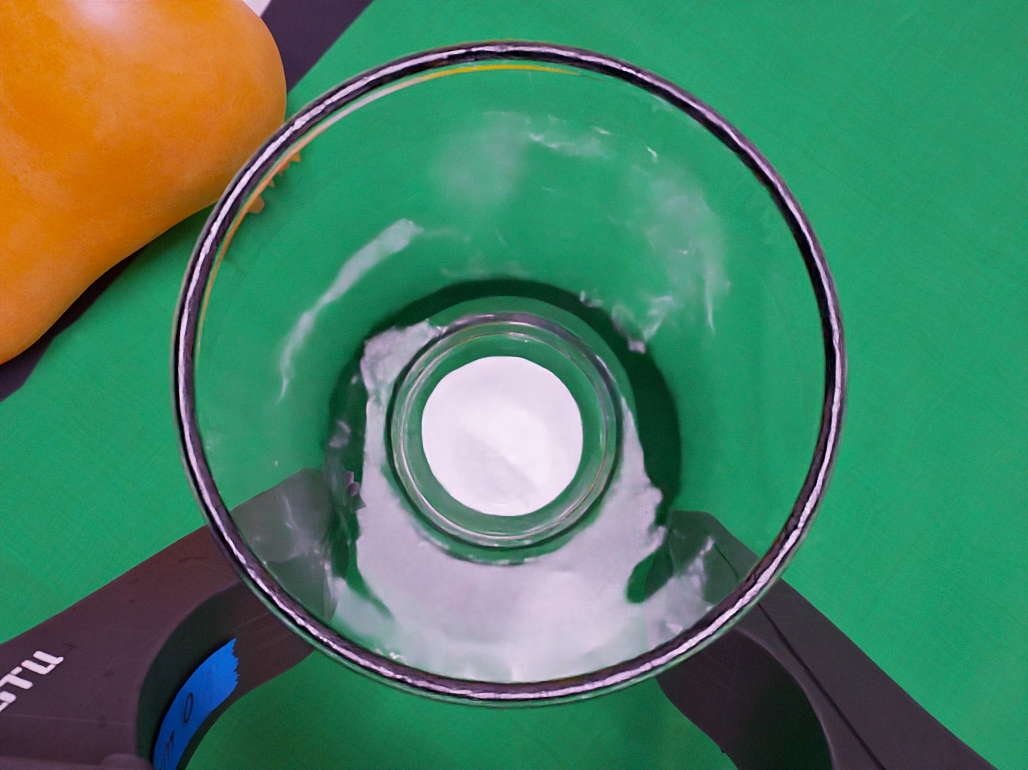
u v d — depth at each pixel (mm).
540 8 211
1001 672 182
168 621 91
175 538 188
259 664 109
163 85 146
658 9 211
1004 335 196
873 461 192
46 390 190
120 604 93
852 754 84
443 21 210
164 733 91
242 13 159
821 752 86
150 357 194
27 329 177
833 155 205
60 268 169
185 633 93
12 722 77
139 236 174
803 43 210
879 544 189
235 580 99
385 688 183
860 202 203
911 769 83
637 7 211
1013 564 186
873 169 205
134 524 188
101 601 93
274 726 181
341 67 207
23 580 186
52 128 145
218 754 180
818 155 205
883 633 186
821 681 93
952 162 205
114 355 192
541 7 211
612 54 209
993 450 190
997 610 184
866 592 187
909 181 204
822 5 212
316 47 208
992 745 182
